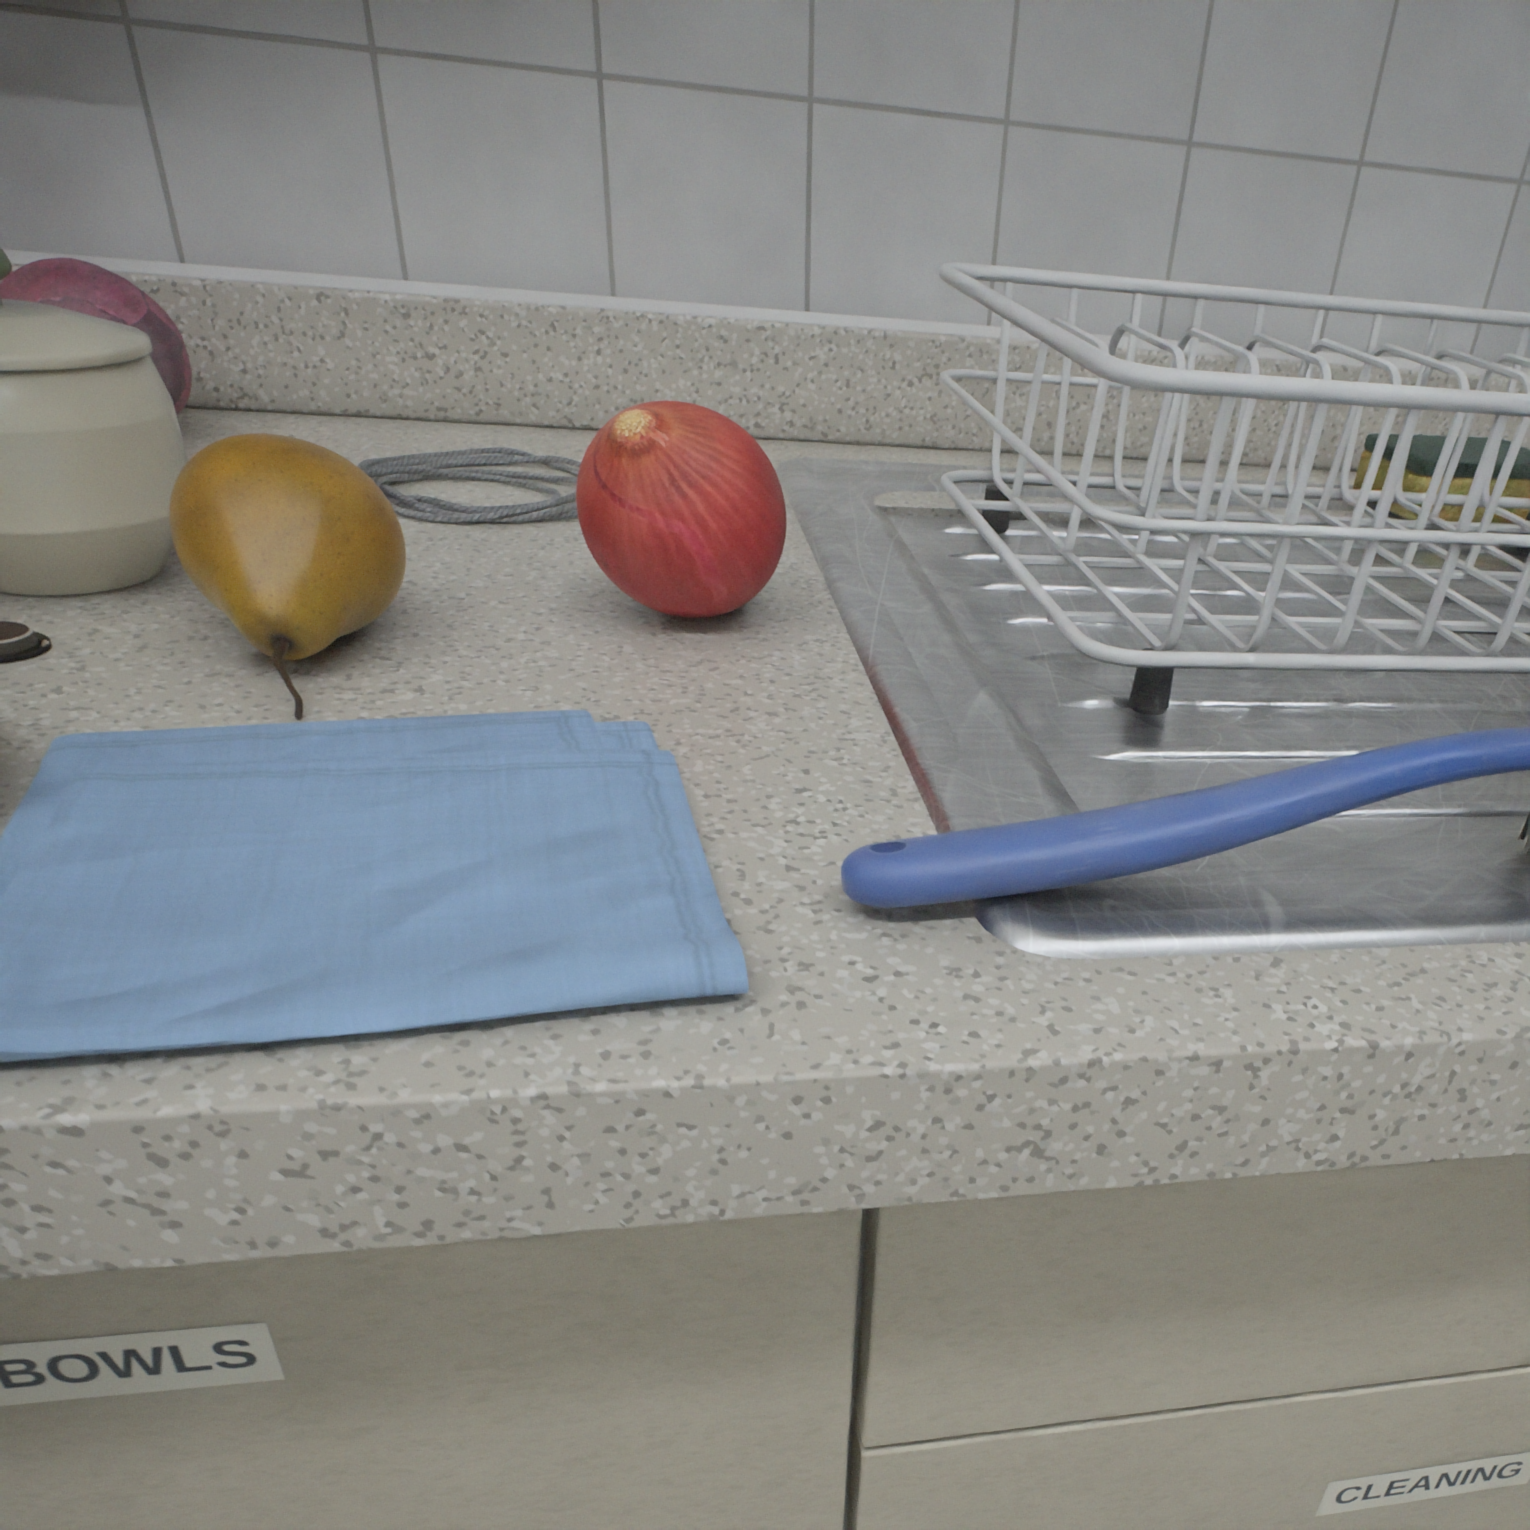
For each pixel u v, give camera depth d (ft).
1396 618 1.916
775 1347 1.222
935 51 2.156
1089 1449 1.438
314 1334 1.087
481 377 2.268
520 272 2.215
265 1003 0.845
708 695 1.391
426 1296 1.088
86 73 1.949
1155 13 2.190
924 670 1.493
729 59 2.104
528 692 1.352
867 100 2.176
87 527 1.385
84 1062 0.811
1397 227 2.473
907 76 2.168
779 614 1.628
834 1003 0.942
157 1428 1.113
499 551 1.728
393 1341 1.111
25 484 1.335
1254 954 1.056
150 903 0.937
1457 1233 1.346
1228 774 1.384
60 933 0.890
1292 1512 1.618
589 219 2.192
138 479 1.406
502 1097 0.827
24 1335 1.021
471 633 1.474
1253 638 1.441
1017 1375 1.329
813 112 2.170
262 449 1.286
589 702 1.346
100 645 1.346
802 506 2.019
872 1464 1.367
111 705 1.232
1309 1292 1.351
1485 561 2.248
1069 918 1.049
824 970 0.976
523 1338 1.143
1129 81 2.240
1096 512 1.334
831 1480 1.368
